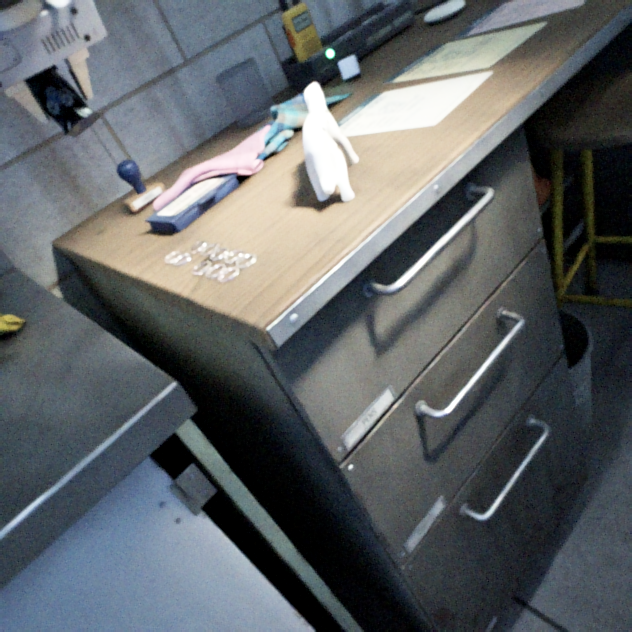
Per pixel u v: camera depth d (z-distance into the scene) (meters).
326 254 0.452
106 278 0.779
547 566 1.011
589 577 0.968
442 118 0.595
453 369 0.642
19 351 0.569
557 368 0.825
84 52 0.492
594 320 1.442
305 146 0.516
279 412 0.564
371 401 0.557
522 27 0.746
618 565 0.964
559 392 0.849
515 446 0.792
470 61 0.721
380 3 1.122
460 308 0.623
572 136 0.971
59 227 0.921
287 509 1.097
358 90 0.855
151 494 0.456
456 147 0.516
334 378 0.514
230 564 0.532
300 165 0.674
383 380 0.562
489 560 0.821
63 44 0.460
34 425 0.428
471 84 0.643
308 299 0.427
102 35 0.477
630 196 1.427
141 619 0.478
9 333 0.628
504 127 0.544
